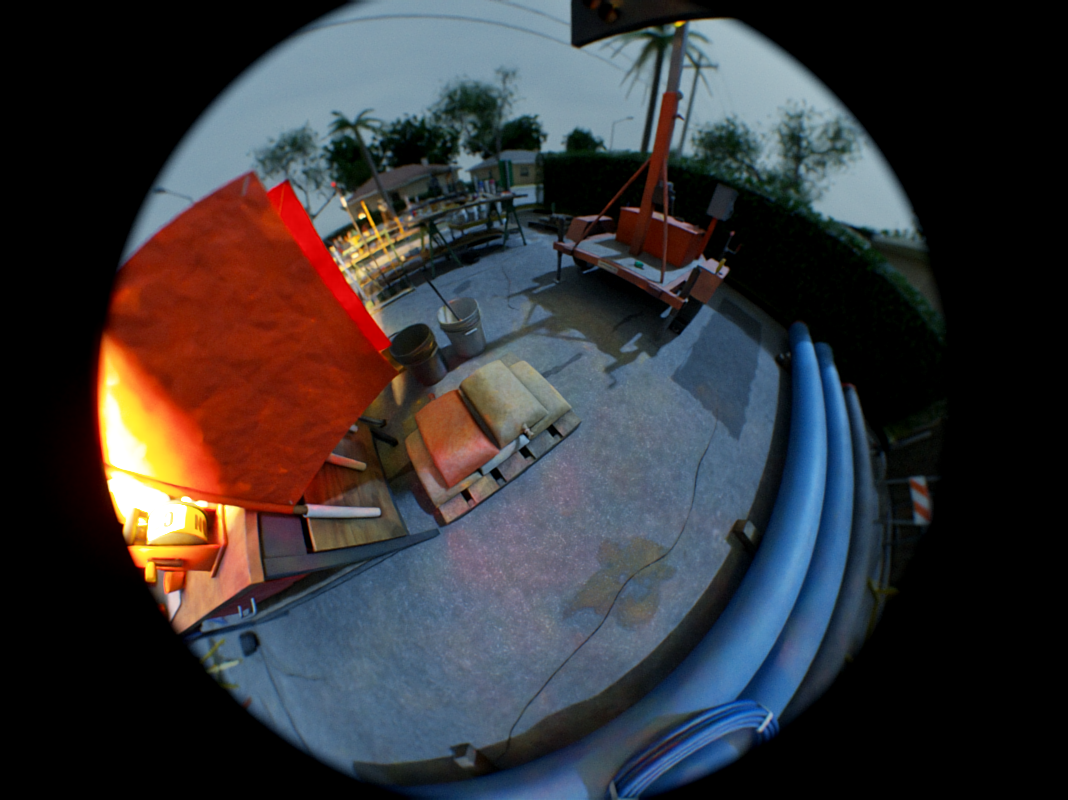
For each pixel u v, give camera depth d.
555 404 0.927
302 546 0.211
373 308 1.987
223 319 0.077
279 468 0.194
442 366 1.267
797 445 0.596
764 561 0.367
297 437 0.224
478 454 0.739
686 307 1.244
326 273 0.245
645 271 1.189
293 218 0.136
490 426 0.803
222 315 0.075
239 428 0.123
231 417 0.110
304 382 0.217
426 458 0.808
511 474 0.849
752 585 0.329
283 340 0.165
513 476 0.844
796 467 0.526
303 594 0.340
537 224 3.428
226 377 0.097
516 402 0.833
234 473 0.113
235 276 0.074
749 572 0.399
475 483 0.832
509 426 0.793
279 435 0.190
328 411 0.275
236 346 0.102
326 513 0.304
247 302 0.100
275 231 0.092
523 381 0.997
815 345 1.015
